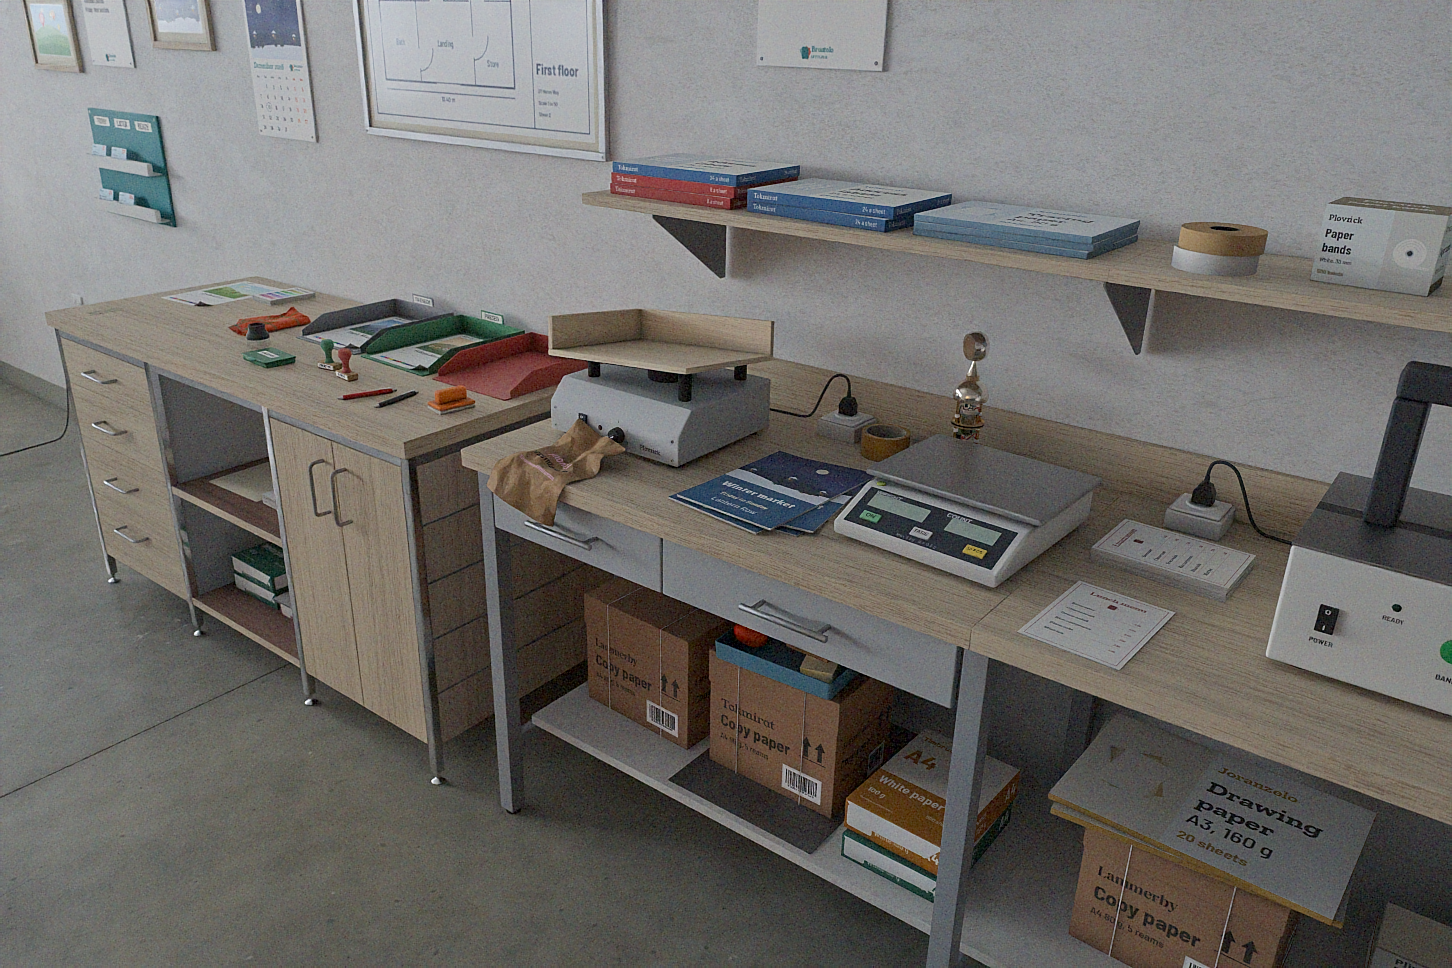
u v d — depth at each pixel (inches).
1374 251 60.27
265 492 117.63
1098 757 75.21
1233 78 68.73
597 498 77.56
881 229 74.76
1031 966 73.25
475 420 94.61
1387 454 56.43
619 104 99.40
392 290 128.25
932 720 98.08
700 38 92.03
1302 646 56.85
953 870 69.03
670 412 82.17
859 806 80.83
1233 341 73.26
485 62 107.67
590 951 84.88
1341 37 64.67
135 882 90.69
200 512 124.05
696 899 90.14
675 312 92.35
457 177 115.61
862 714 85.95
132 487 125.86
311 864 93.01
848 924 87.94
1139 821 69.19
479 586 100.78
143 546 128.87
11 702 113.93
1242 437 74.71
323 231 133.25
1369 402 69.37
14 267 193.54
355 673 106.40
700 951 85.09
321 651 109.36
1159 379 76.99
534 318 114.69
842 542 71.42
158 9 140.54
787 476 80.07
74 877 91.09
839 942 86.19
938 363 87.26
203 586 126.62
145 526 126.83
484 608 102.01
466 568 98.85
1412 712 54.65
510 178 110.79
